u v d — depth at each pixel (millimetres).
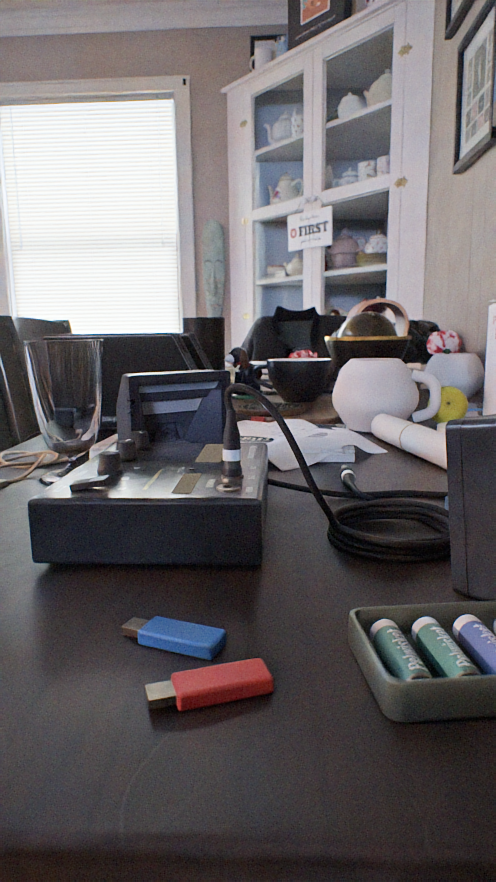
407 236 2149
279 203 2659
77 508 394
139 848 187
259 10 2737
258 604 351
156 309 3055
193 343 1129
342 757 223
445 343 1456
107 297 3051
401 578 385
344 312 2829
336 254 2497
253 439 799
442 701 239
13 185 2979
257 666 270
